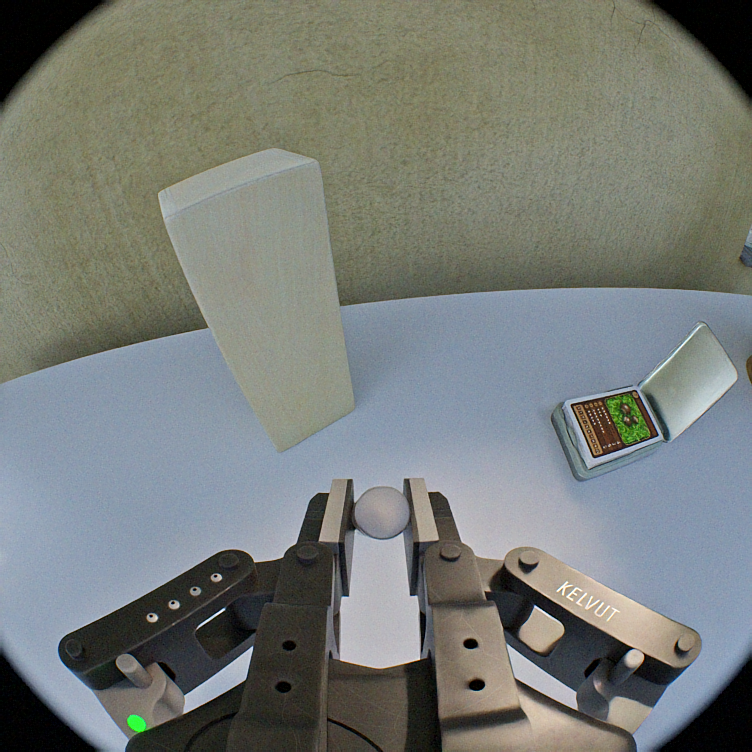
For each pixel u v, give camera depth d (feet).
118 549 0.713
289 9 0.645
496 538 0.743
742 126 0.650
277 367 0.705
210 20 0.587
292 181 0.461
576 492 0.789
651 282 2.014
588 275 1.922
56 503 0.776
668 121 0.962
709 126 0.850
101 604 0.589
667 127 0.999
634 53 0.666
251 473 0.882
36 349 1.559
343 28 0.763
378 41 0.829
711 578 0.508
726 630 0.342
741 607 0.363
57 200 0.938
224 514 0.807
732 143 0.855
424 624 0.233
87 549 0.694
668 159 1.180
